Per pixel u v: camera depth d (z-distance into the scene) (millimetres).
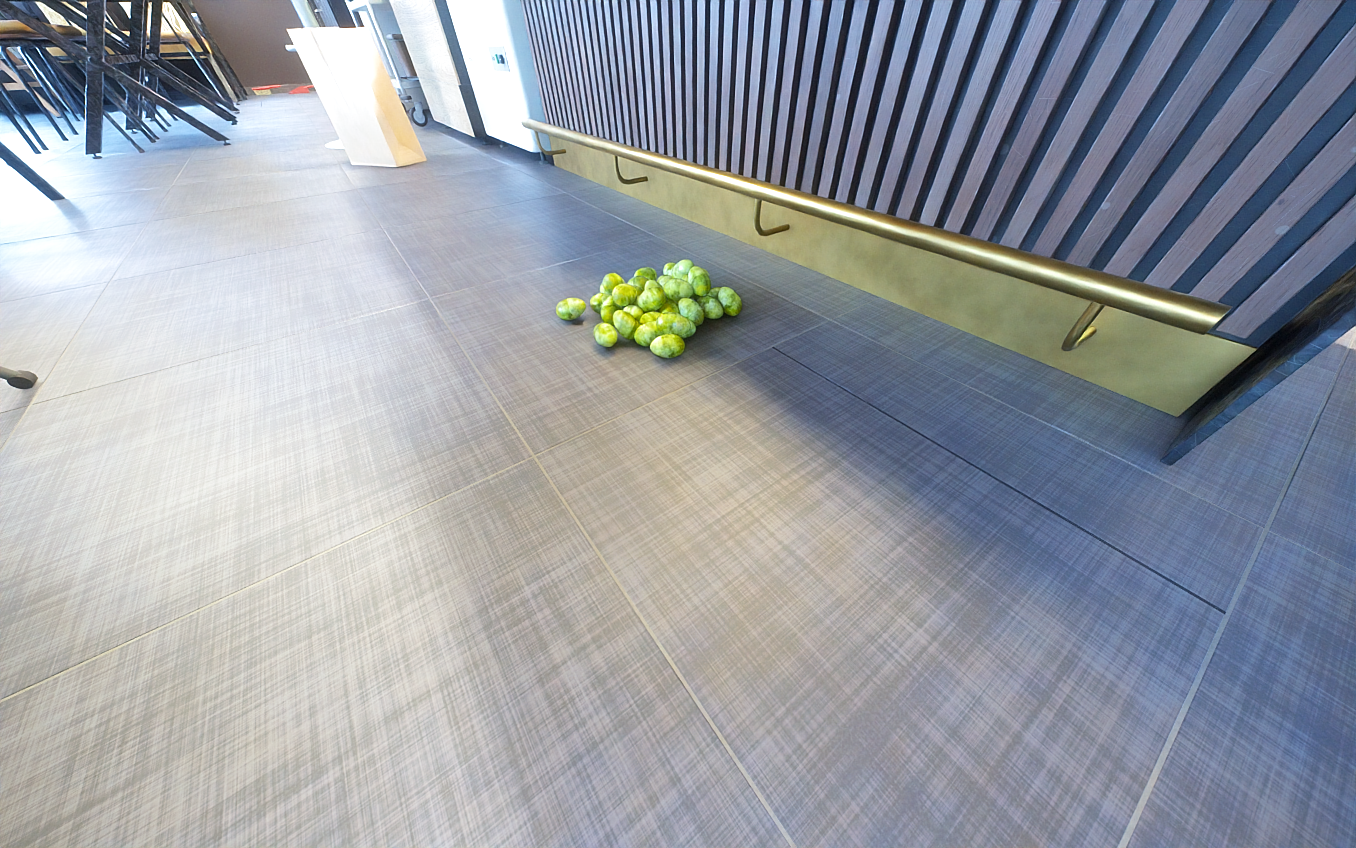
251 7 4359
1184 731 314
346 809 292
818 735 317
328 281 945
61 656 370
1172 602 384
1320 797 286
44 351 749
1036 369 648
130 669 361
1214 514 451
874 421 570
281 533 459
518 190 1482
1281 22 389
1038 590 395
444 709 334
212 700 342
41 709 340
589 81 1278
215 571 427
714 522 457
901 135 666
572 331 761
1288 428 543
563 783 300
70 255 1101
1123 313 559
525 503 481
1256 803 284
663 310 744
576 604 394
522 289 894
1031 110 535
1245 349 489
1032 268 526
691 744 315
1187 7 415
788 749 311
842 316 781
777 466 514
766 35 778
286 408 617
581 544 441
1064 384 620
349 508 481
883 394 611
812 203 735
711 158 1014
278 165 1881
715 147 991
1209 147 441
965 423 563
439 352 719
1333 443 523
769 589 401
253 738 323
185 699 343
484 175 1658
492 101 1809
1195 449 520
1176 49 430
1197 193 471
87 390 661
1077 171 539
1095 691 334
